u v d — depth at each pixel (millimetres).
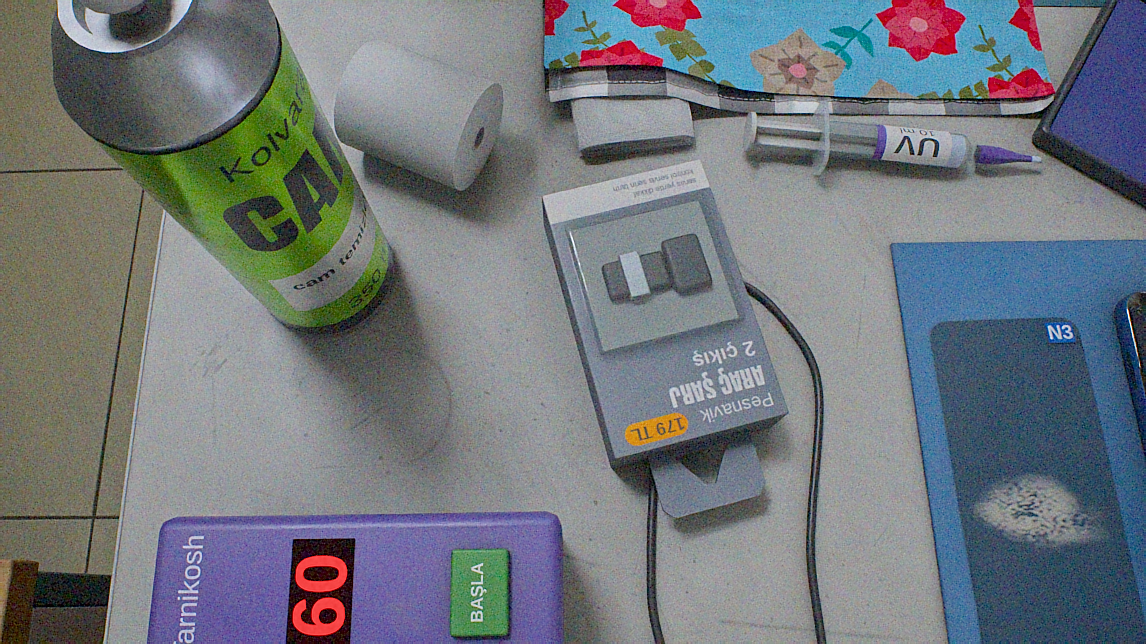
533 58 405
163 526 268
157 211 1424
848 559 331
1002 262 369
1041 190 383
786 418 349
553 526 268
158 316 363
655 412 321
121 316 1365
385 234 375
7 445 1295
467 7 415
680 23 403
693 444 331
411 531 266
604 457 344
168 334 360
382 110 345
